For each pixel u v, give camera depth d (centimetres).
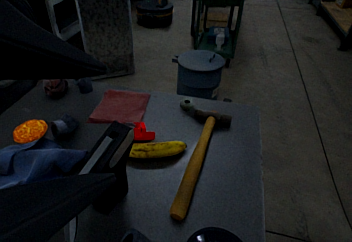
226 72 277.7
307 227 139.2
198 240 45.8
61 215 5.7
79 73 7.6
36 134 72.0
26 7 215.3
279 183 162.5
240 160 64.8
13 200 6.1
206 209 54.1
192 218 52.5
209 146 68.7
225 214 53.2
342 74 272.3
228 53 268.8
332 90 247.6
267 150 185.4
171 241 48.9
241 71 279.0
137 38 357.2
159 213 53.5
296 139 194.1
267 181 163.9
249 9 460.9
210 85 192.3
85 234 50.1
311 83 258.1
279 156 180.6
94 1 222.0
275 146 188.5
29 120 78.3
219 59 193.7
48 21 240.7
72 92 90.5
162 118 78.5
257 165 63.5
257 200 55.7
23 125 75.0
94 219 52.6
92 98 87.5
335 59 300.8
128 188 58.4
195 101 85.5
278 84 256.9
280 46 330.9
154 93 89.7
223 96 241.0
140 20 393.7
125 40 251.1
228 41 305.1
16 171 61.2
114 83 261.8
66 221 5.8
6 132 74.0
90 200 6.6
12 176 61.0
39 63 6.2
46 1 230.7
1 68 6.4
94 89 92.0
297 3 493.6
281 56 307.5
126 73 272.3
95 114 79.2
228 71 279.4
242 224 51.4
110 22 236.6
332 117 214.6
